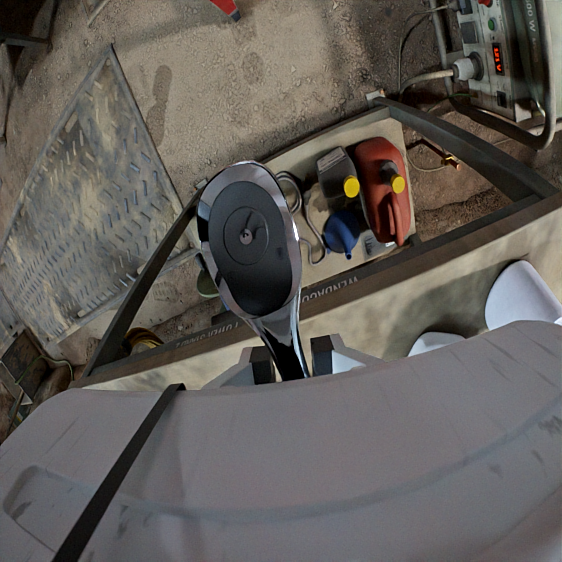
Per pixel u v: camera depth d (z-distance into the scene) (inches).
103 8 26.73
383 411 2.02
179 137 38.08
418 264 8.13
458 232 8.93
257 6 28.37
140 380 11.85
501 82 16.51
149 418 2.15
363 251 36.69
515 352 2.03
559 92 10.36
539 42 9.72
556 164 30.09
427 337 8.51
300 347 4.17
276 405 2.40
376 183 25.45
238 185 3.32
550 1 6.93
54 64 30.04
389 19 27.29
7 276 57.41
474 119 25.40
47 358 75.07
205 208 3.40
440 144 17.04
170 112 36.11
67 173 40.80
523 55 12.34
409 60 29.66
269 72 32.94
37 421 2.14
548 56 8.74
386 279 8.44
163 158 39.79
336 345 4.16
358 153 27.75
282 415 2.26
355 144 29.74
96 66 31.32
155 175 40.96
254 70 32.90
